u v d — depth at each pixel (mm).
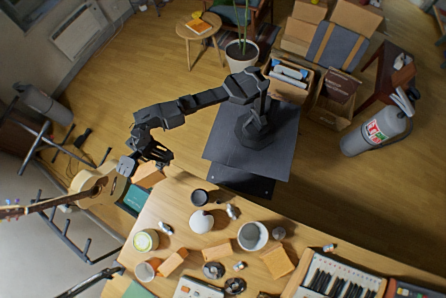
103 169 1173
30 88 1234
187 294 563
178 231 687
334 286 521
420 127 1482
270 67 1655
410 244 1141
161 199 732
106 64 2023
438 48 1864
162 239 679
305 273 560
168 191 741
